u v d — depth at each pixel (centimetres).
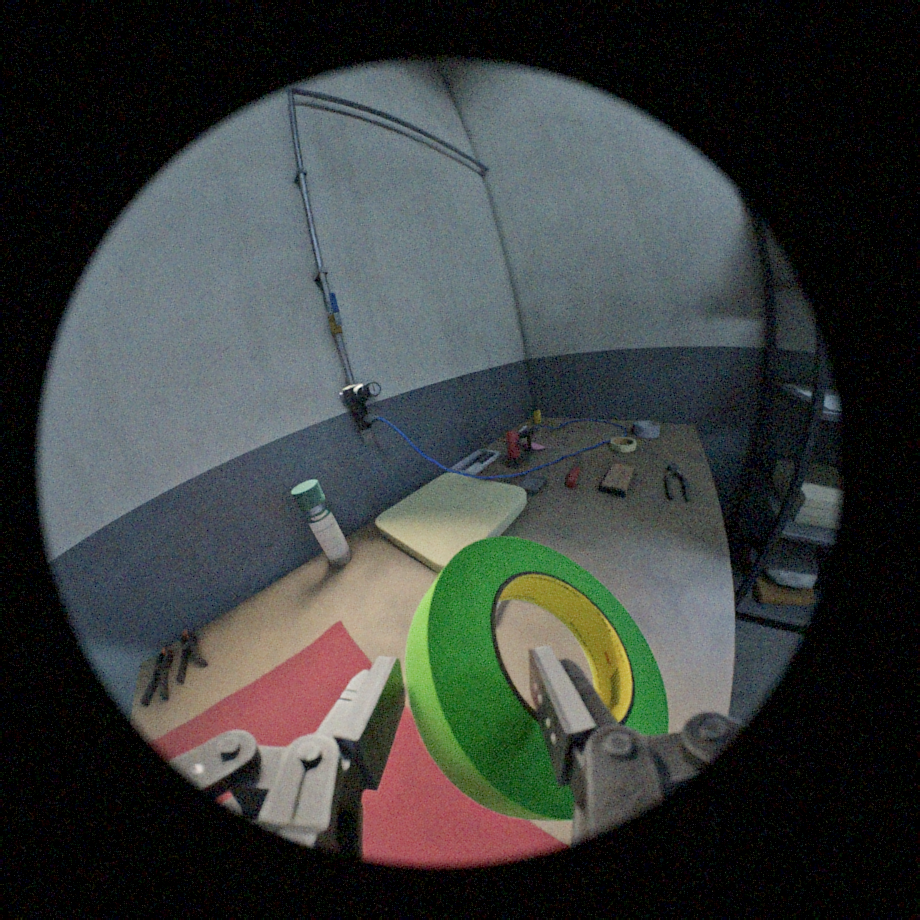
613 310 94.7
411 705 6.0
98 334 21.6
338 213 54.9
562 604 11.8
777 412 52.8
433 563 48.8
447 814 11.9
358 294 66.6
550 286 110.8
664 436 77.6
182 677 26.1
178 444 40.5
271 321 51.4
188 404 41.1
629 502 52.6
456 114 72.3
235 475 51.2
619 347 101.1
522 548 13.0
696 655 18.6
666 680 18.1
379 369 76.7
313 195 47.7
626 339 96.8
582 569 13.3
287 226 46.4
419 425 91.5
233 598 51.1
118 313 24.0
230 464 50.1
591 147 54.0
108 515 28.2
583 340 113.1
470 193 91.8
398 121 50.6
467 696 5.3
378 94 42.5
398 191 66.1
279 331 53.4
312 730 22.1
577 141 55.5
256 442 54.2
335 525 56.6
